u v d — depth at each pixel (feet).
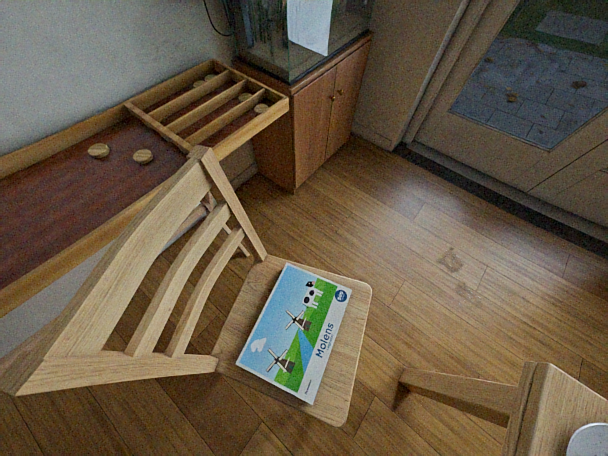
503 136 4.739
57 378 0.964
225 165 4.501
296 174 4.506
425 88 4.749
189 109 2.734
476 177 5.430
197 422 3.262
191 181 1.415
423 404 3.406
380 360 3.653
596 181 4.408
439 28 3.688
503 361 3.694
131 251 1.187
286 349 2.241
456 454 3.177
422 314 3.991
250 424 3.258
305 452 3.138
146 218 1.214
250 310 2.544
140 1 2.330
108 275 1.091
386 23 4.056
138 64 2.568
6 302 1.636
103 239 1.886
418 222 4.856
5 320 3.062
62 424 3.260
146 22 2.439
